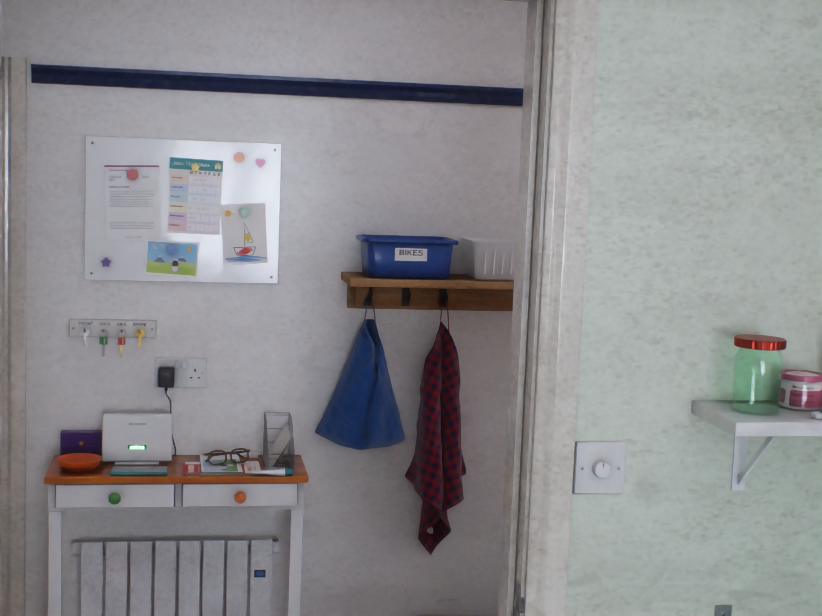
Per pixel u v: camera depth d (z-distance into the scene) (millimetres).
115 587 3536
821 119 2002
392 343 3670
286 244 3582
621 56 1934
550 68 1917
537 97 1957
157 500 3365
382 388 3564
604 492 2009
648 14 1933
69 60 3420
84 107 3442
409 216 3632
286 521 3682
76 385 3531
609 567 2036
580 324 1956
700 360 2018
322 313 3624
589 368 1988
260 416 3631
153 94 3468
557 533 1993
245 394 3615
